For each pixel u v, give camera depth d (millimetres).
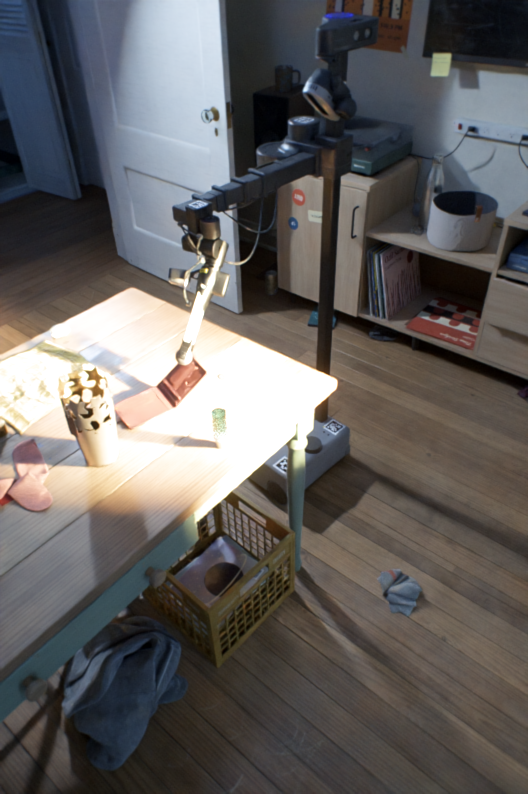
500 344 2429
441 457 2250
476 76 2438
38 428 1336
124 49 2681
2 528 1124
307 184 2621
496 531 1983
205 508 1286
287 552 1682
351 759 1477
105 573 1041
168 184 2937
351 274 2716
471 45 2313
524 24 2171
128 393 1422
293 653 1685
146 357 1533
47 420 1356
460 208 2526
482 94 2457
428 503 2082
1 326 3055
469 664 1648
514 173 2531
